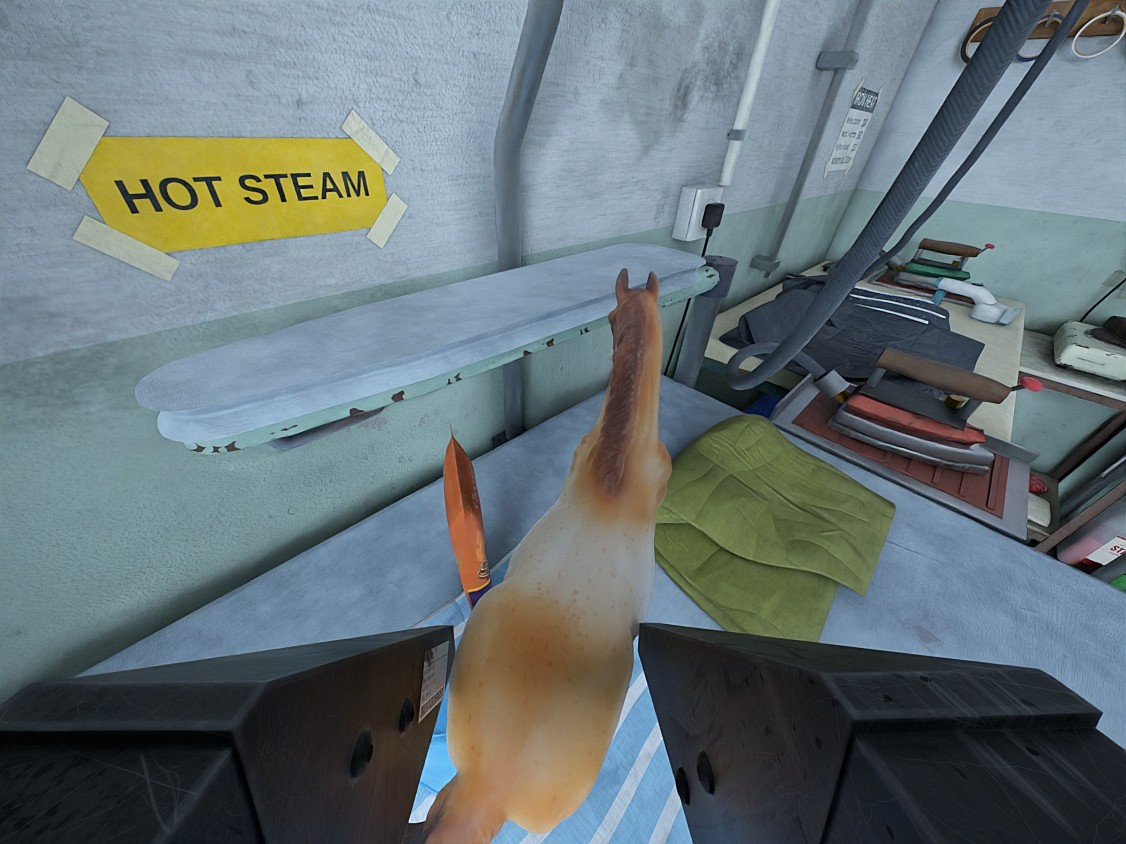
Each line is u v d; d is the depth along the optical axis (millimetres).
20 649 338
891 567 438
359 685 61
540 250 535
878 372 599
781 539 438
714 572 414
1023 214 1175
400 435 518
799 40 730
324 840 51
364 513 537
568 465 549
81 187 248
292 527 470
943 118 231
